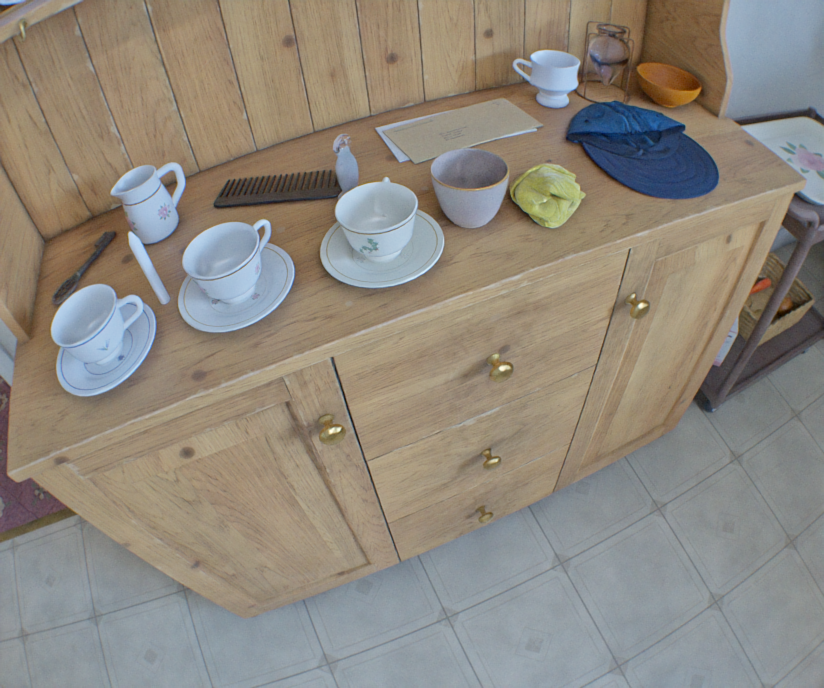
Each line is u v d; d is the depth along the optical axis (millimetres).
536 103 832
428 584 1239
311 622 1194
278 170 753
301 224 671
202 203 723
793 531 1203
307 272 617
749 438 1388
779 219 779
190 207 721
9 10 414
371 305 580
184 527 728
